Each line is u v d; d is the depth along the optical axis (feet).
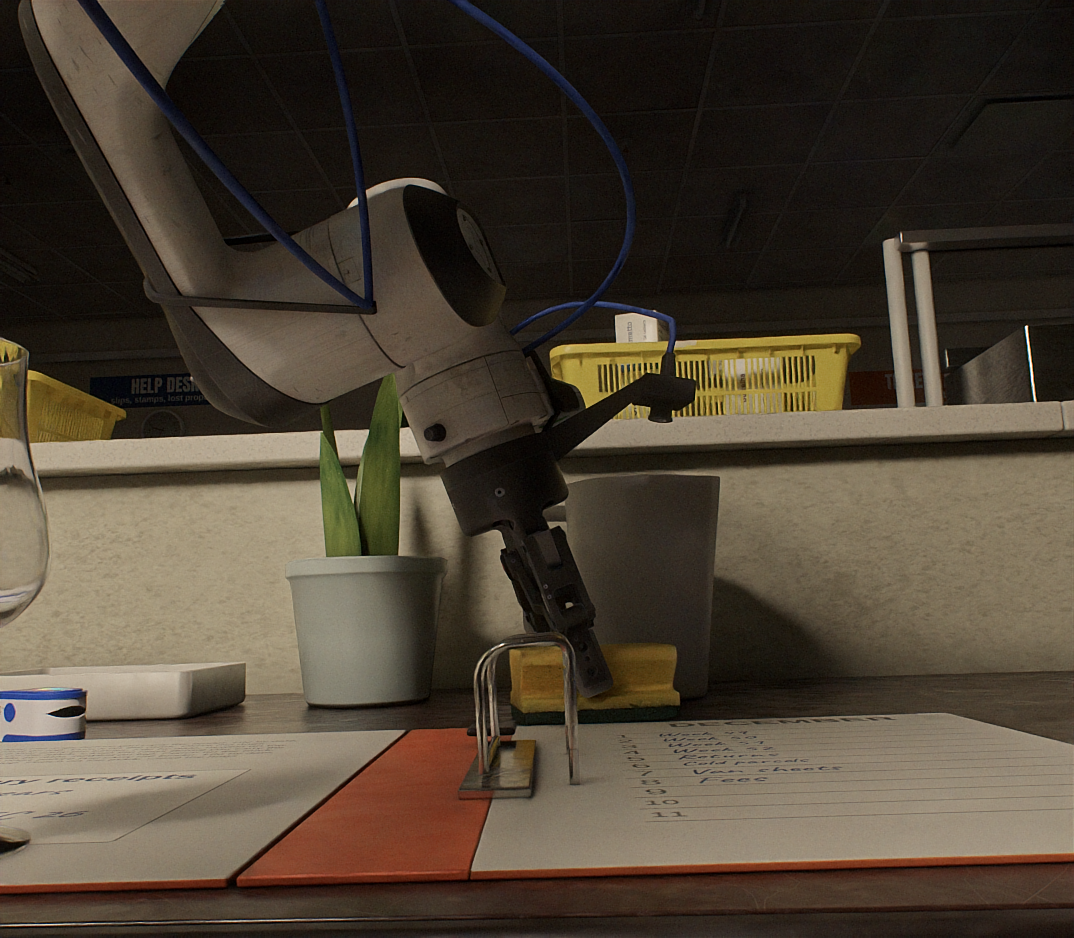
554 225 18.378
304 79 13.149
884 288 22.320
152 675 2.314
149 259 1.652
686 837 0.908
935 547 3.028
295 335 1.731
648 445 2.992
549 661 1.956
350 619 2.434
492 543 3.097
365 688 2.430
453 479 2.027
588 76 13.304
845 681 2.789
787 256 20.407
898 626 2.996
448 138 14.901
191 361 1.763
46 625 3.125
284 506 3.148
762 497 3.078
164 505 3.168
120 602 3.125
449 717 2.149
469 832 0.958
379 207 1.730
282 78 13.107
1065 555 3.005
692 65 13.120
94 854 0.917
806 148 15.605
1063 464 3.049
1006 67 13.414
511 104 13.966
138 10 1.366
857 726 1.685
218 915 0.745
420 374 2.001
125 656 3.097
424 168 15.869
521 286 21.743
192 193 1.692
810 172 16.475
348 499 2.540
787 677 2.988
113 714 2.304
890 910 0.713
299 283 1.720
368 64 12.841
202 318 1.725
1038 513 3.029
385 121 14.330
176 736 1.953
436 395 1.989
